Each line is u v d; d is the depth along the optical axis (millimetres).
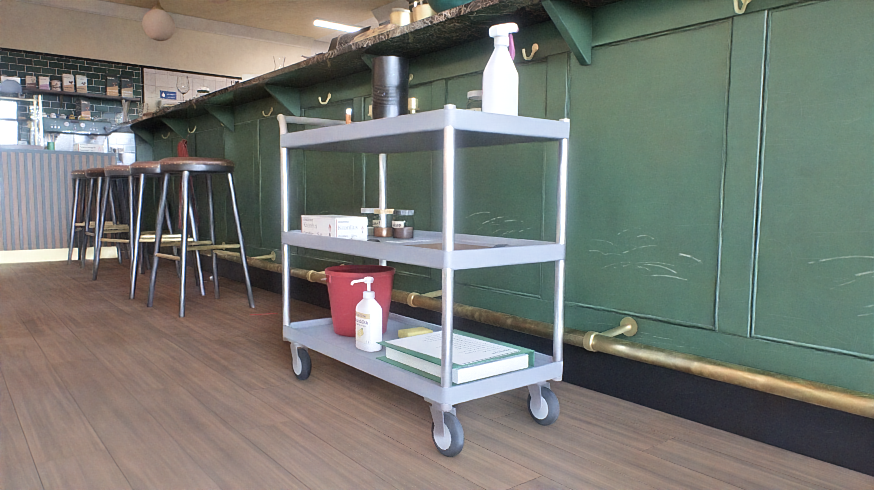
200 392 1861
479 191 2282
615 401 1816
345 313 1923
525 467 1374
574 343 1730
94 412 1685
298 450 1450
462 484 1289
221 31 8298
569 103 1940
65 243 5316
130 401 1775
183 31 8029
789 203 1455
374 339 1759
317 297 3301
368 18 7998
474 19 1979
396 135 1491
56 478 1298
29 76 6945
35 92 7007
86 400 1780
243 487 1266
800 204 1437
